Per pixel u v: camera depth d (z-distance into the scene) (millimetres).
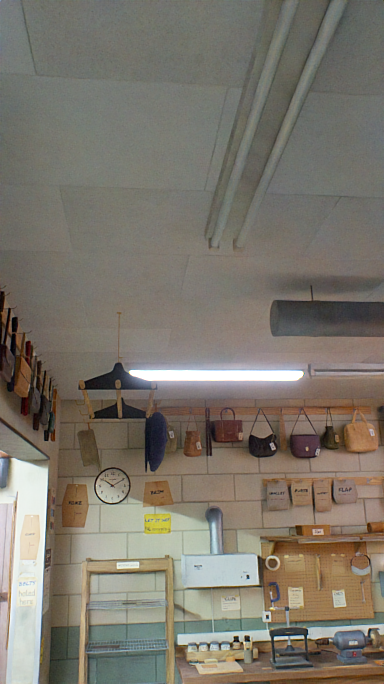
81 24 1178
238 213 1848
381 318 2459
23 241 2082
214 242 1951
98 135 1520
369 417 5055
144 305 2739
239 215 1861
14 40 1213
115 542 4518
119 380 2637
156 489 4669
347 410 5033
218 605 4461
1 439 3002
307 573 4581
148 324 3007
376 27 1204
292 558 4602
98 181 1726
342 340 3375
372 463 4934
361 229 2060
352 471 4895
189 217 1947
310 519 4735
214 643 4236
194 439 4660
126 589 4424
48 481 4081
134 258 2243
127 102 1402
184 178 1723
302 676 3812
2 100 1385
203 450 4810
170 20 1174
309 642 4432
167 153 1603
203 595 4471
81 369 3869
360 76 1338
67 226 1990
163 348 3440
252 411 4937
